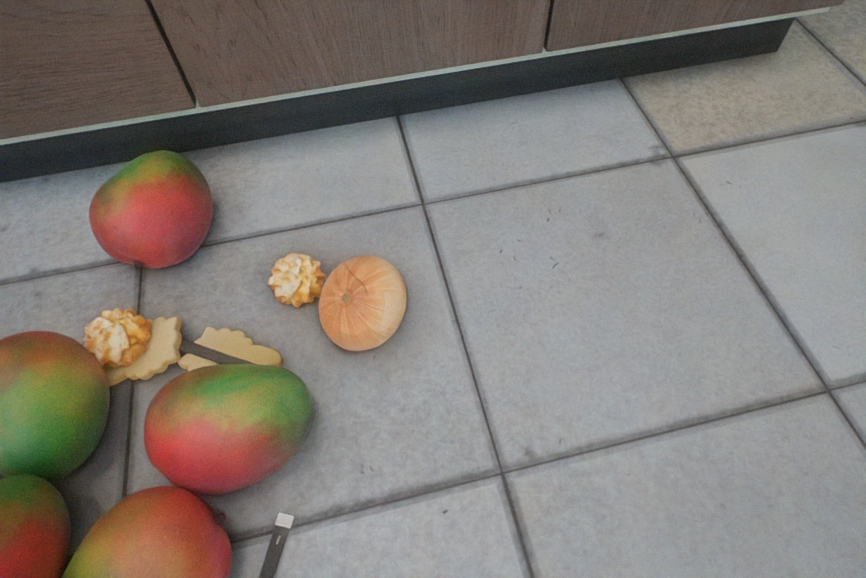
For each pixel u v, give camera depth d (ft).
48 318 1.758
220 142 2.171
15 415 1.269
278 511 1.430
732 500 1.432
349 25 1.702
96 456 1.514
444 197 2.022
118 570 1.105
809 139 2.167
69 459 1.347
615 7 1.871
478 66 2.012
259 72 1.758
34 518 1.110
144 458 1.510
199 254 1.892
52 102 1.678
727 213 1.964
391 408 1.580
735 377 1.620
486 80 2.230
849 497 1.432
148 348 1.621
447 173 2.089
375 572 1.350
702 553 1.364
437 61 1.879
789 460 1.486
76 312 1.770
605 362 1.651
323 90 1.941
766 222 1.939
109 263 1.876
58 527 1.168
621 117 2.251
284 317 1.750
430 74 1.991
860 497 1.432
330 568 1.356
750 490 1.445
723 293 1.780
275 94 1.835
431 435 1.535
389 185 2.058
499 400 1.589
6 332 1.732
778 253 1.865
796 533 1.387
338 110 2.180
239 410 1.283
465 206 1.997
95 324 1.540
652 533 1.391
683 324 1.719
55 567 1.134
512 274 1.830
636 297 1.775
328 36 1.715
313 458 1.504
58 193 2.056
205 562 1.181
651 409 1.569
